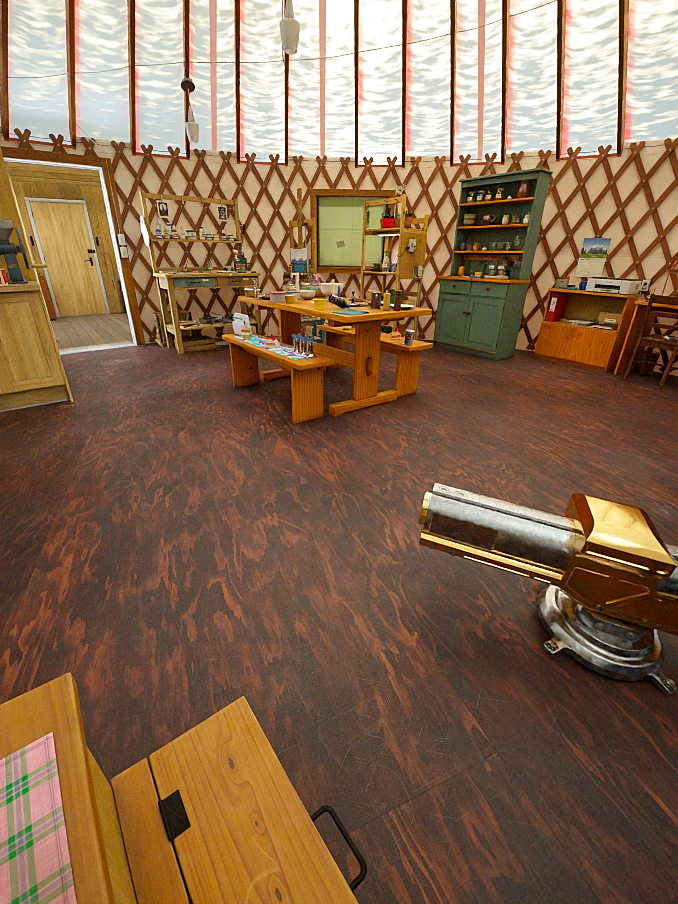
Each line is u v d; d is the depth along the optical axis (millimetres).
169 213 4699
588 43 2936
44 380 2902
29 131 3716
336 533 1646
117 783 613
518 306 4435
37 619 1219
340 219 5102
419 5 2901
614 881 697
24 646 1130
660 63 2916
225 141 4452
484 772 868
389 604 1309
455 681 1067
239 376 3436
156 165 4422
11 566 1426
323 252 5294
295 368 2478
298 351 2743
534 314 4947
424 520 1210
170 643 1158
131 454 2265
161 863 528
